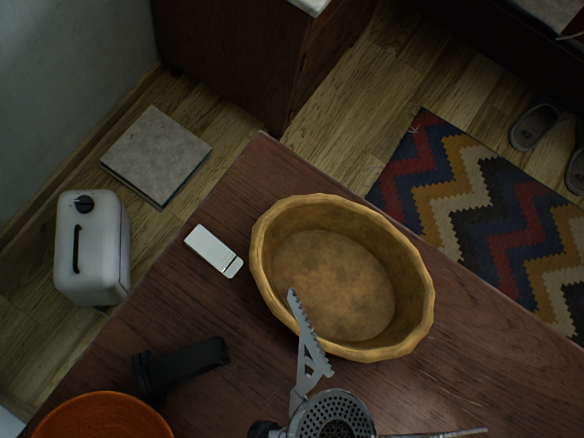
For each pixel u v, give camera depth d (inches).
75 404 17.79
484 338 21.92
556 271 60.15
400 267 21.23
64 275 45.30
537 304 58.72
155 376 17.81
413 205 60.50
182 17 49.84
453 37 68.38
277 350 20.82
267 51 46.46
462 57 67.60
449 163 62.64
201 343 18.13
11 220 52.66
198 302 21.01
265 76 49.75
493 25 54.51
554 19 50.52
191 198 57.87
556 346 22.18
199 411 19.82
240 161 22.97
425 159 62.38
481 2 53.20
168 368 17.67
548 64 54.32
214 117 61.03
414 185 61.21
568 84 54.79
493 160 63.38
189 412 19.77
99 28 47.14
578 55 51.98
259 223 20.14
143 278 21.06
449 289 22.37
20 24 38.51
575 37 51.32
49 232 54.99
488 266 59.31
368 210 20.79
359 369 20.97
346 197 23.05
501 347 21.89
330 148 61.59
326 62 56.16
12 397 49.58
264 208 22.47
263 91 52.03
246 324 20.97
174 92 61.39
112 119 57.67
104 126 57.04
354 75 64.89
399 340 19.88
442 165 62.44
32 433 17.05
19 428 44.73
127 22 50.37
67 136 53.14
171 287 21.06
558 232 61.60
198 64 55.09
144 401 19.70
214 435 19.64
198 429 19.63
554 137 65.70
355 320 21.20
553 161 64.65
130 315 20.56
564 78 54.51
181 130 58.88
